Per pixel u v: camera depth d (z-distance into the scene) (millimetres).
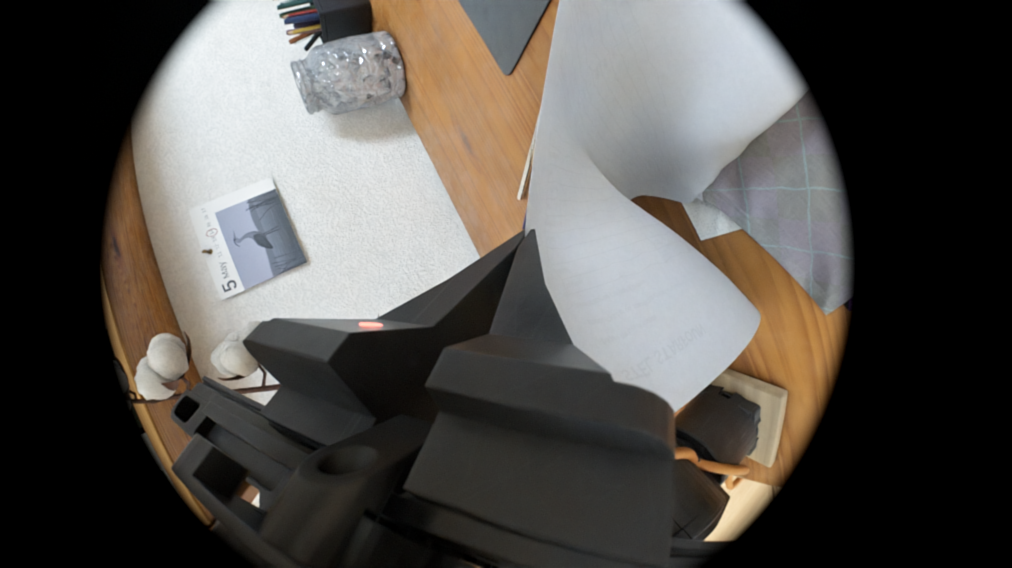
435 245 656
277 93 620
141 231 478
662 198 247
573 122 163
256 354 62
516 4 279
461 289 83
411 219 652
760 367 224
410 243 642
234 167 572
